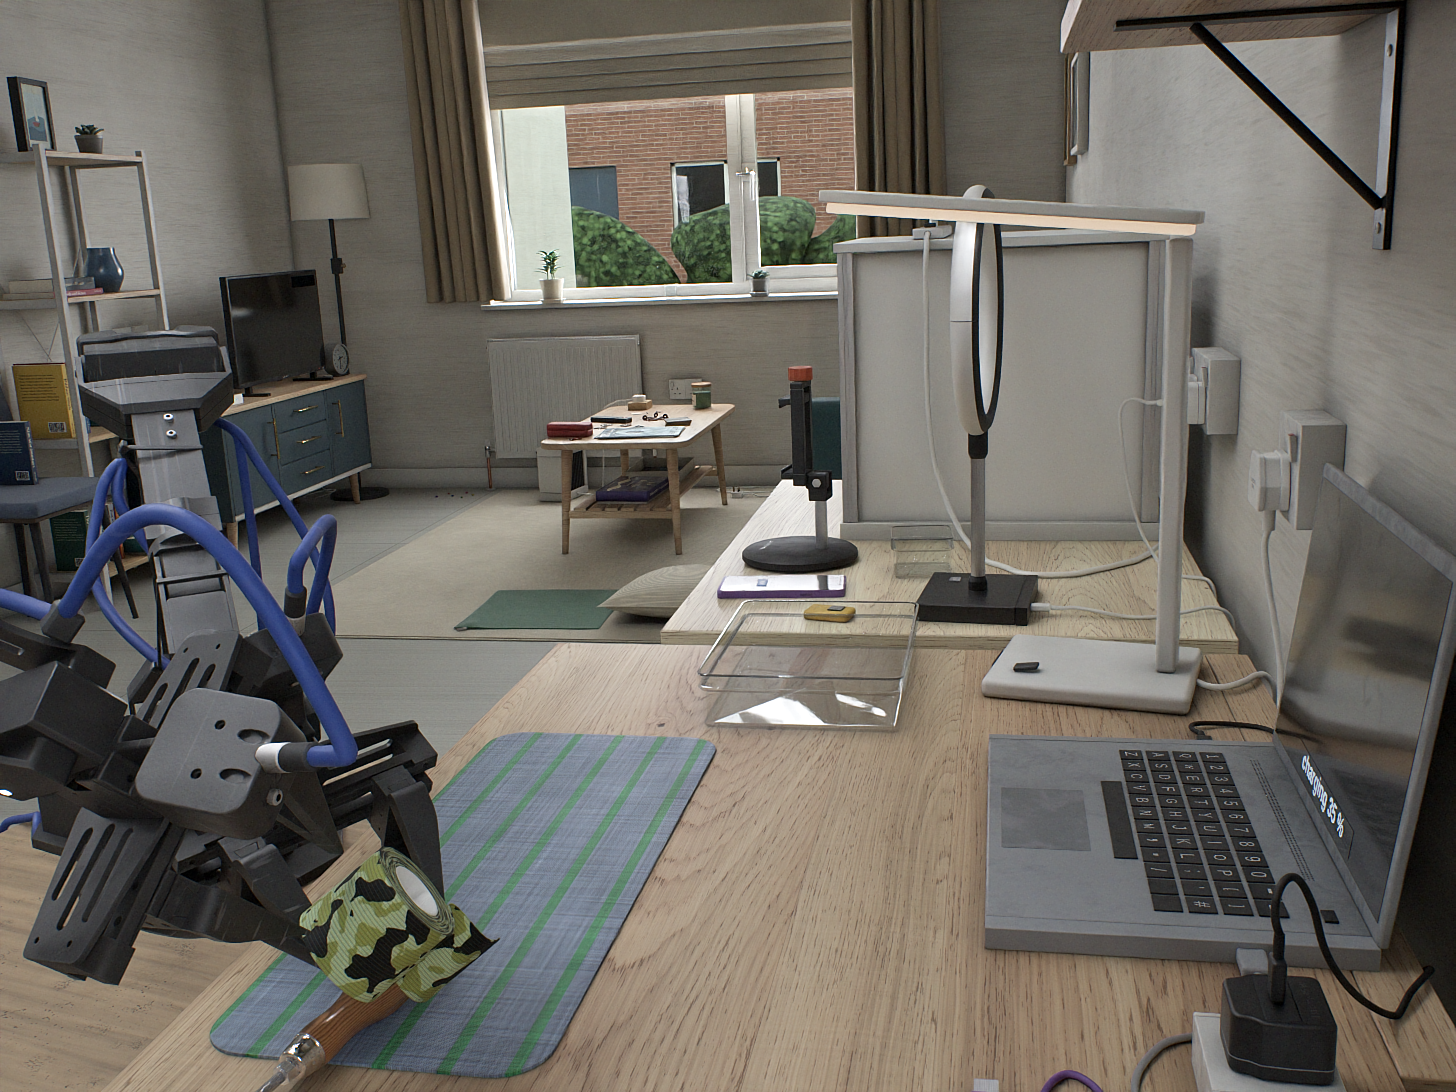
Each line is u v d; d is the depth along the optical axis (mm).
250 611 4509
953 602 1488
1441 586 747
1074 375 1785
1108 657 1290
